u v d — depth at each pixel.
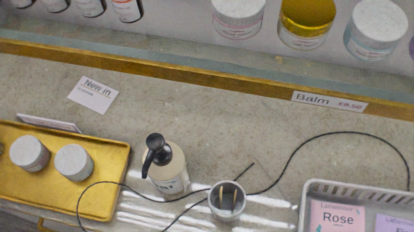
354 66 0.729
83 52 0.412
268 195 0.630
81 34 0.789
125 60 0.406
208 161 0.659
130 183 0.647
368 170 0.642
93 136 0.687
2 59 0.770
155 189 0.641
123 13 0.412
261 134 0.678
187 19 0.710
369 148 0.659
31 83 0.741
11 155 0.629
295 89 0.385
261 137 0.675
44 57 0.438
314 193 0.614
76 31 0.793
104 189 0.640
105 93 0.723
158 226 0.614
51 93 0.729
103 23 0.778
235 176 0.646
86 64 0.432
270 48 0.736
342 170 0.644
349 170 0.643
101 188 0.641
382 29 0.366
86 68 0.751
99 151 0.670
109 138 0.684
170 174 0.539
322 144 0.665
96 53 0.411
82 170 0.619
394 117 0.392
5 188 0.645
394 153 0.653
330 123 0.682
